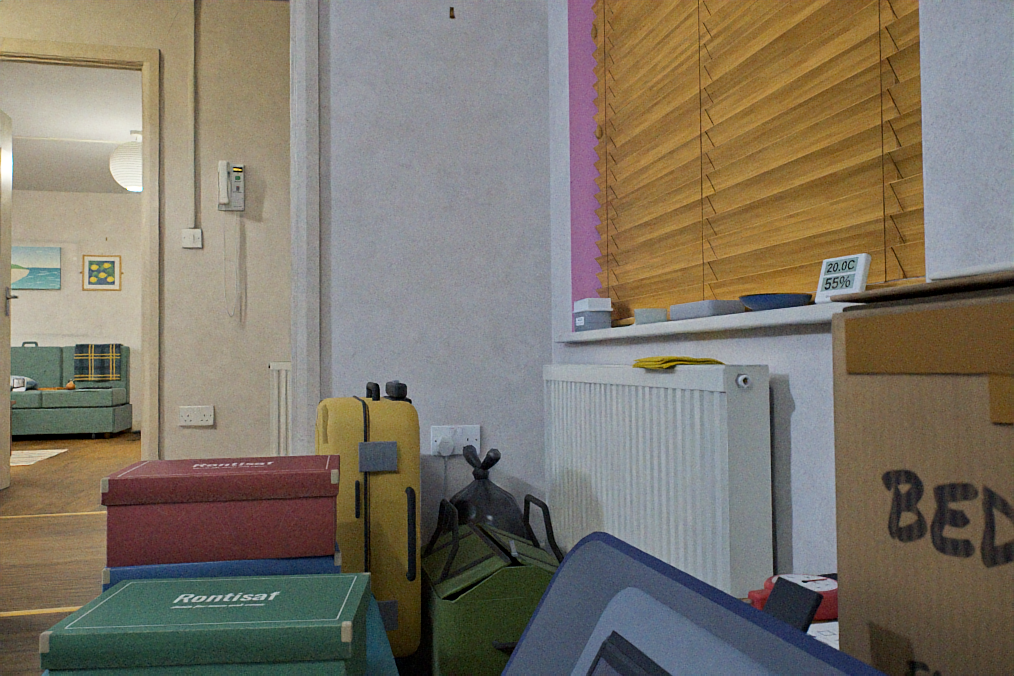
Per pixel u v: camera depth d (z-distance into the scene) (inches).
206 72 148.11
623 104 84.45
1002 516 13.91
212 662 33.13
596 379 70.72
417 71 95.42
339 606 36.01
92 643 32.84
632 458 63.70
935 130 38.66
